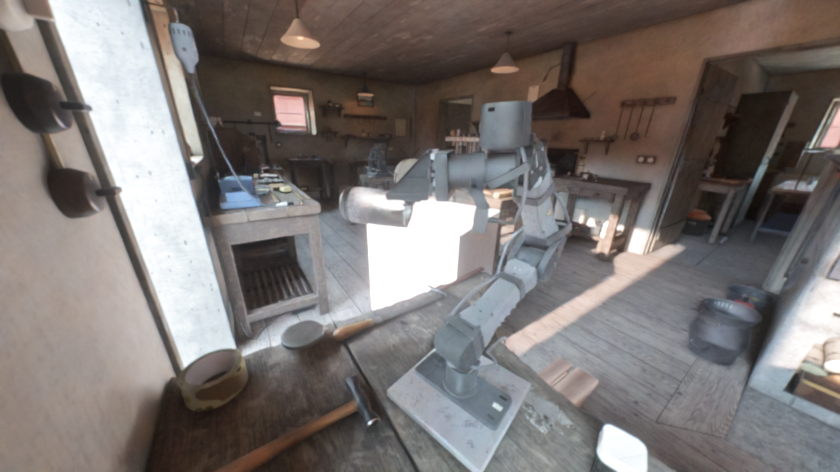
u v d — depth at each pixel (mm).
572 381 578
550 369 607
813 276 1290
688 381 1545
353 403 493
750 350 1789
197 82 3867
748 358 1721
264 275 2531
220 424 474
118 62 1048
